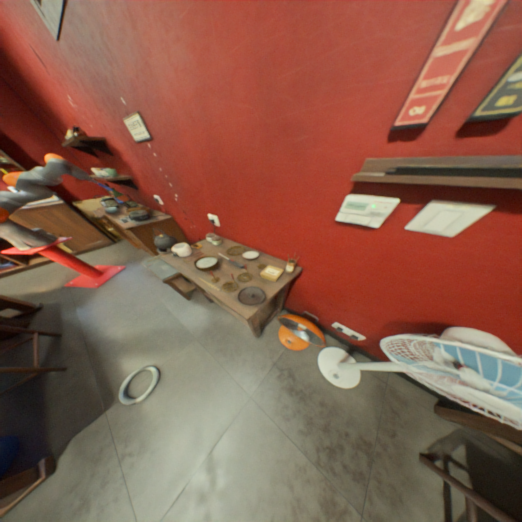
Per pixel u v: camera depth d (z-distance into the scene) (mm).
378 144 288
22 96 1545
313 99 299
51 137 1856
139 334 1164
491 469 624
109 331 1194
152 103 558
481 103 194
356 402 805
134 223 1202
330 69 261
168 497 597
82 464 670
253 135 418
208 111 448
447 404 787
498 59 181
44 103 1286
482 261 316
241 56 318
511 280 310
